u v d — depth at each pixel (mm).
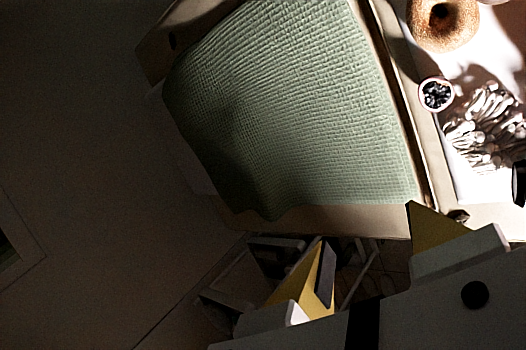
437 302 68
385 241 1612
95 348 1095
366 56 487
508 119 385
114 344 1144
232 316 1099
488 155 419
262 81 654
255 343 99
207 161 838
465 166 480
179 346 1323
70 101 1121
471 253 77
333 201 692
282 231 930
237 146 709
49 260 1016
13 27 990
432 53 431
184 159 940
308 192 729
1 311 904
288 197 764
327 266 144
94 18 1196
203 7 680
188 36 761
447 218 102
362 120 547
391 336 69
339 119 576
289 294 127
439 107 442
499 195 461
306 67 566
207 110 736
